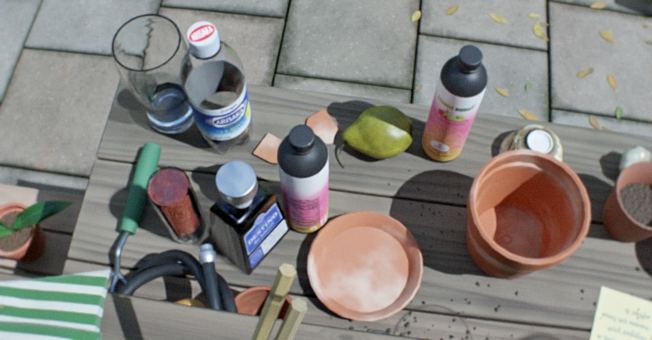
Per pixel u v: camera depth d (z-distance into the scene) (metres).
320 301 0.816
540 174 0.787
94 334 0.374
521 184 0.814
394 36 2.044
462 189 0.874
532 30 2.051
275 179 0.884
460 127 0.800
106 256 0.841
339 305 0.803
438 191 0.874
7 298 0.398
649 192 0.819
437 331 0.798
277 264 0.835
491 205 0.849
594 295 0.812
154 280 0.828
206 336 0.402
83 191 1.841
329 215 0.862
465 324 0.801
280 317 0.793
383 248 0.836
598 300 0.809
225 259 0.839
